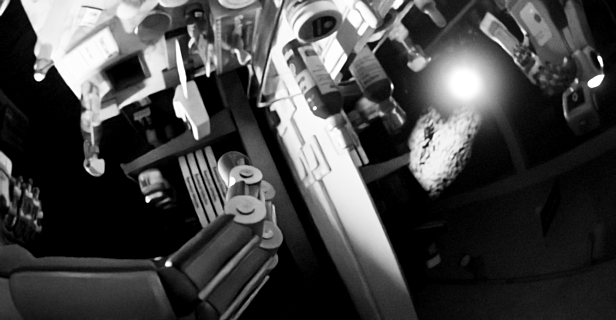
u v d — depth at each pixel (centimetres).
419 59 23.7
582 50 6.8
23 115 81.0
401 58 25.9
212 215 76.1
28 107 95.2
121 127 217.4
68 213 308.2
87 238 311.7
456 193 25.2
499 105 17.1
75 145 186.1
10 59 48.3
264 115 89.0
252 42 62.6
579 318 7.4
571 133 10.5
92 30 35.1
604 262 6.2
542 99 12.6
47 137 141.3
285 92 62.3
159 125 110.1
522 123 15.3
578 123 9.6
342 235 60.8
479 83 18.3
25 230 10.4
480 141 20.4
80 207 321.1
